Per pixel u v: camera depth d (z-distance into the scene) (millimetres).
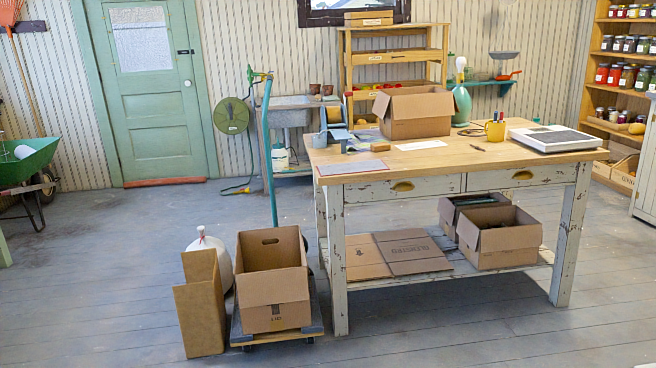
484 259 2200
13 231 3452
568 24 4347
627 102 3830
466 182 1948
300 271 1887
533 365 1906
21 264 2954
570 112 4610
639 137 3396
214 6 3865
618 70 3580
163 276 2726
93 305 2476
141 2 3783
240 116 4021
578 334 2071
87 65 3874
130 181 4236
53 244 3208
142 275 2749
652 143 2926
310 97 3997
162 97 4076
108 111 4053
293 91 4213
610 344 2001
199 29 3912
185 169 4333
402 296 2416
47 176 3989
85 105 4003
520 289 2424
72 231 3398
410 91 2434
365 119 4345
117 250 3074
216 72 4057
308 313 1975
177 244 3115
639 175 3056
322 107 2328
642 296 2315
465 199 2647
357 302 2385
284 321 1970
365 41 4141
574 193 2038
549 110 4636
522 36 4328
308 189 3994
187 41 3936
